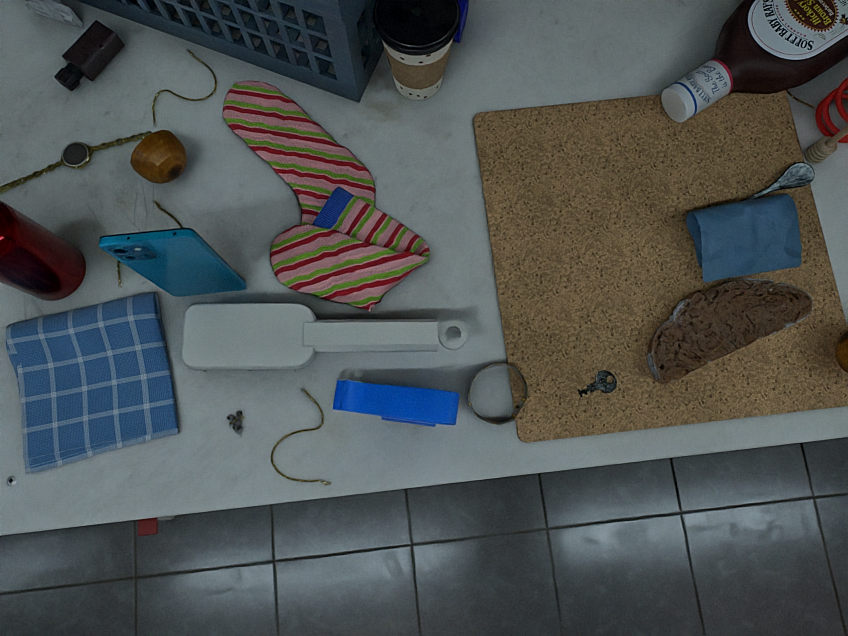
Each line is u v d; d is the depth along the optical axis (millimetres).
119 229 678
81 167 687
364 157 697
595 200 683
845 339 618
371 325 601
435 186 690
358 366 647
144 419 627
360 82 690
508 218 678
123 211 682
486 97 713
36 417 627
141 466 625
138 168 648
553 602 1374
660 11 738
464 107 711
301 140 692
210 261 567
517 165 691
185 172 692
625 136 699
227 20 656
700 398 637
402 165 695
